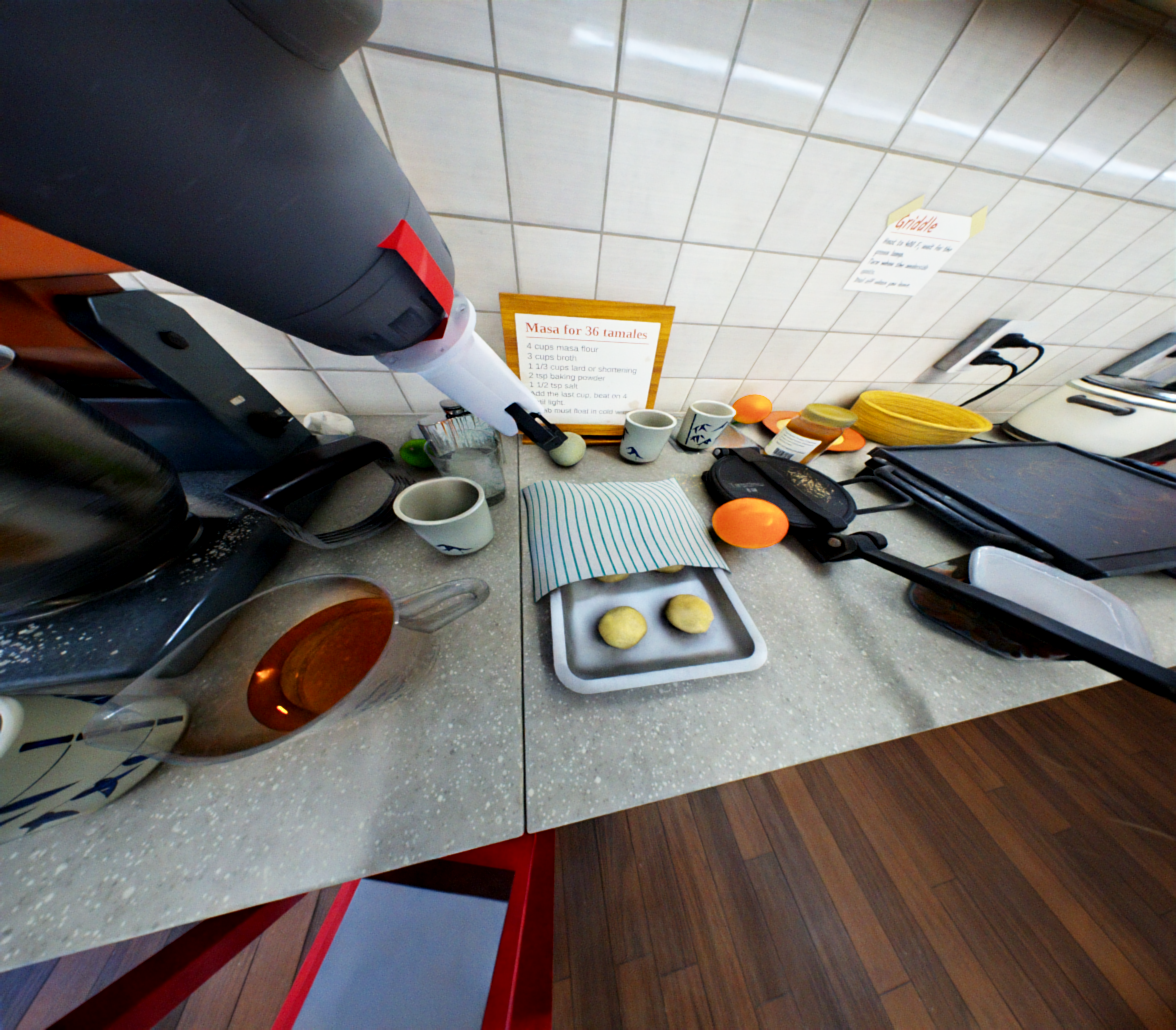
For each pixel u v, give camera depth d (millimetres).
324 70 70
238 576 237
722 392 602
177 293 346
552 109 273
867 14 254
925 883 648
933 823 721
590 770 185
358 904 453
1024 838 713
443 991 406
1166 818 761
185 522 258
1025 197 386
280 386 459
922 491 398
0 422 140
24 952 127
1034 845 706
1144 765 846
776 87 281
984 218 399
